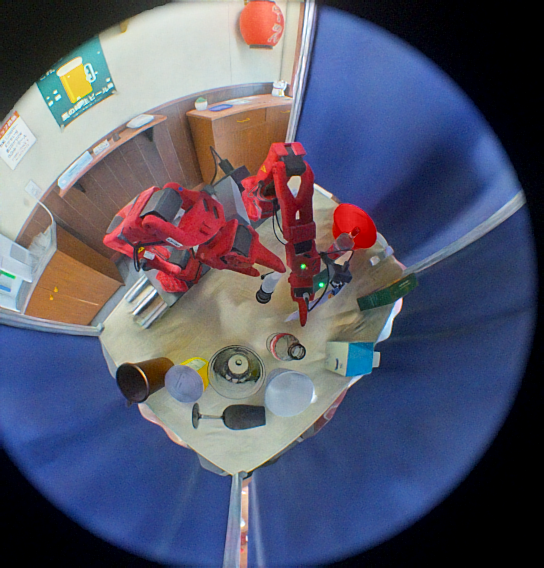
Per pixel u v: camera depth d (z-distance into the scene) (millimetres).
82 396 191
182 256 264
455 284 187
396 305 1186
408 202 290
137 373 282
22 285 395
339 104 210
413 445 78
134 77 259
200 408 330
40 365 132
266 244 440
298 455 252
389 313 387
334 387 340
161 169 1013
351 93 161
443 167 128
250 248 188
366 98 148
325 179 464
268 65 544
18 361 79
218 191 172
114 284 1125
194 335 379
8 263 250
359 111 195
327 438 258
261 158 1292
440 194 181
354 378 1043
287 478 198
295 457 251
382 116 164
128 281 1261
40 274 476
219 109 689
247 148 1083
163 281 374
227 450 294
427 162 156
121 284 1197
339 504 67
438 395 102
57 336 214
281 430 312
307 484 151
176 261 260
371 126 210
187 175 1247
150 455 200
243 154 1118
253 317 390
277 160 202
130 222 133
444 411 69
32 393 77
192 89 560
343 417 277
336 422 287
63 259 598
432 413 88
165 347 369
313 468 186
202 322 387
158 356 363
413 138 142
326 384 343
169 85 447
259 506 133
